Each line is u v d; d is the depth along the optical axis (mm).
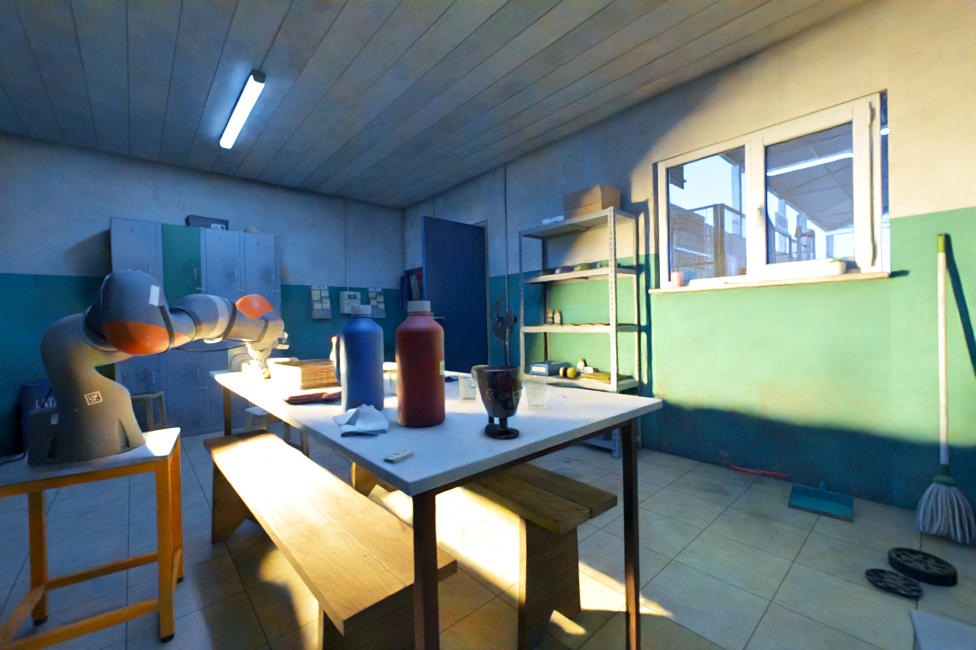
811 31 2201
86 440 1202
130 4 1937
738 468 2393
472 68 2487
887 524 1835
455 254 4012
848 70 2092
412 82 2617
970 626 1219
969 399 1814
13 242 3176
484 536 1811
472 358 4153
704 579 1481
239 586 1501
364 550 947
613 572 1533
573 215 3055
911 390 1949
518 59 2411
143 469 1212
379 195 4908
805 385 2257
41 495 1329
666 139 2807
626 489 1099
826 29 2154
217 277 3722
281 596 1440
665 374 2850
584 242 3333
